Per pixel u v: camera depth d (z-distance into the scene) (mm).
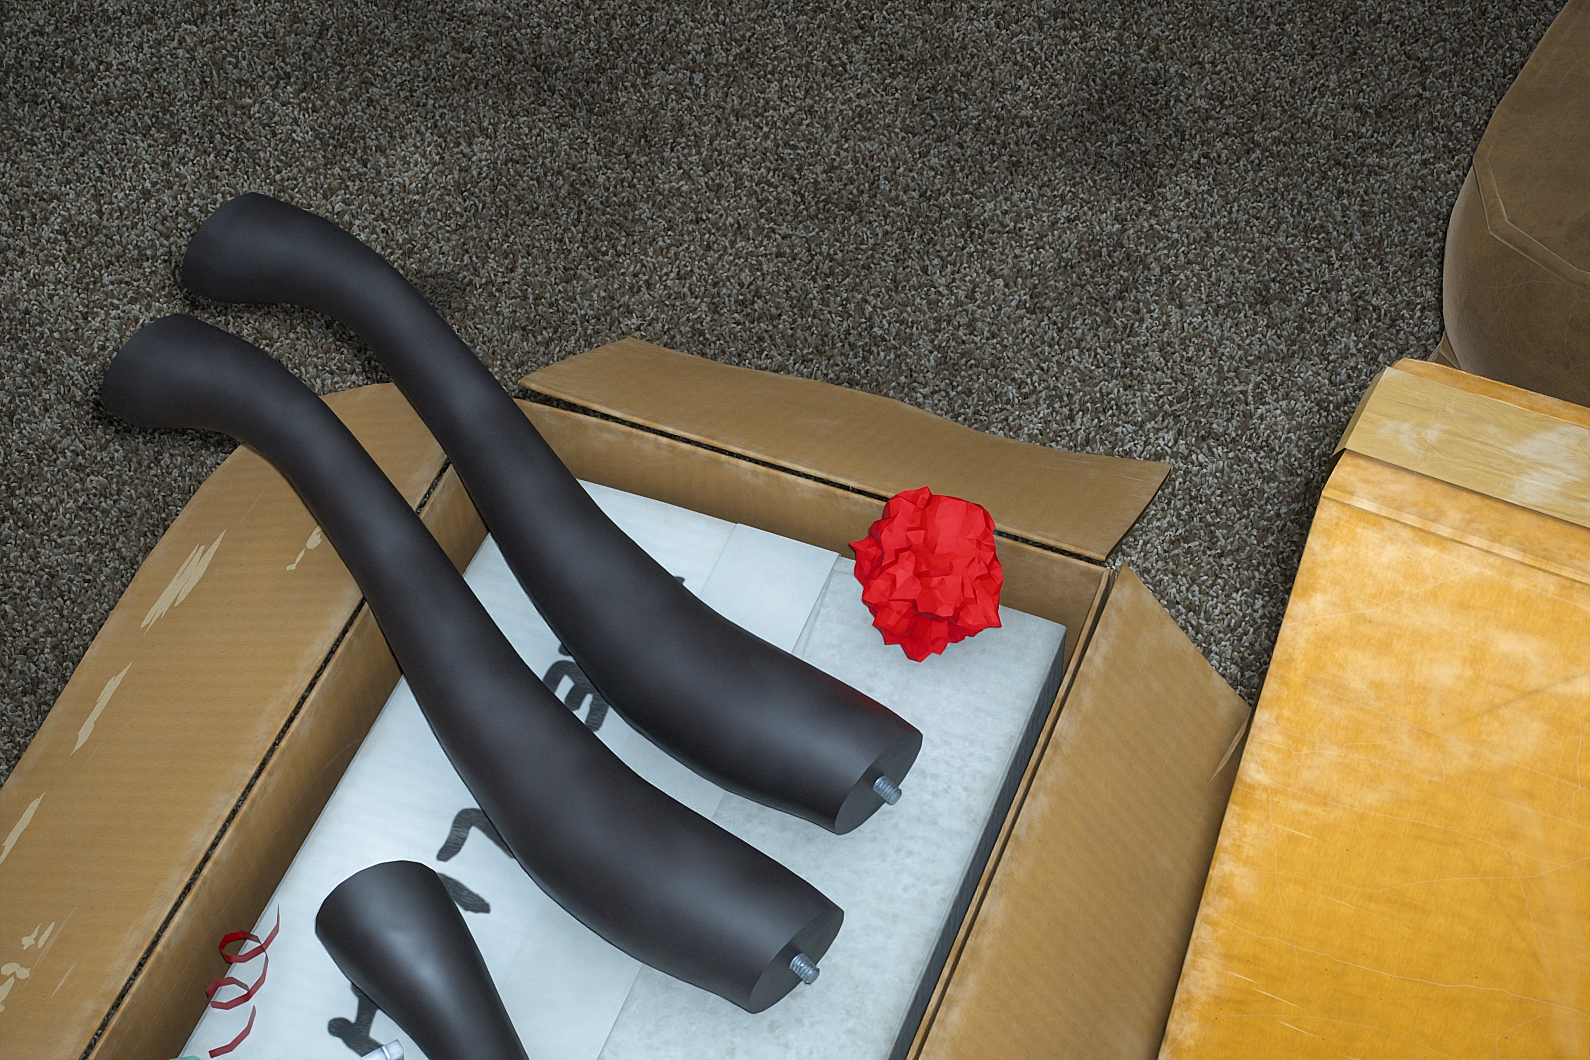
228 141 2068
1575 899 728
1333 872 756
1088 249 1989
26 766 1222
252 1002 1123
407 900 1087
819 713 1133
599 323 1959
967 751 1190
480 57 2127
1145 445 1876
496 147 2061
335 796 1182
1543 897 732
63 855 1160
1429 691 717
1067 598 1229
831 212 2012
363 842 1168
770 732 1134
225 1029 1115
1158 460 1872
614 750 1193
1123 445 1883
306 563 1231
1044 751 1154
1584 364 1449
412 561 1166
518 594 1245
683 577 1249
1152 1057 1159
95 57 2129
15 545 1847
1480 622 702
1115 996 1145
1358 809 743
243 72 2113
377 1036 1112
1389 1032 773
